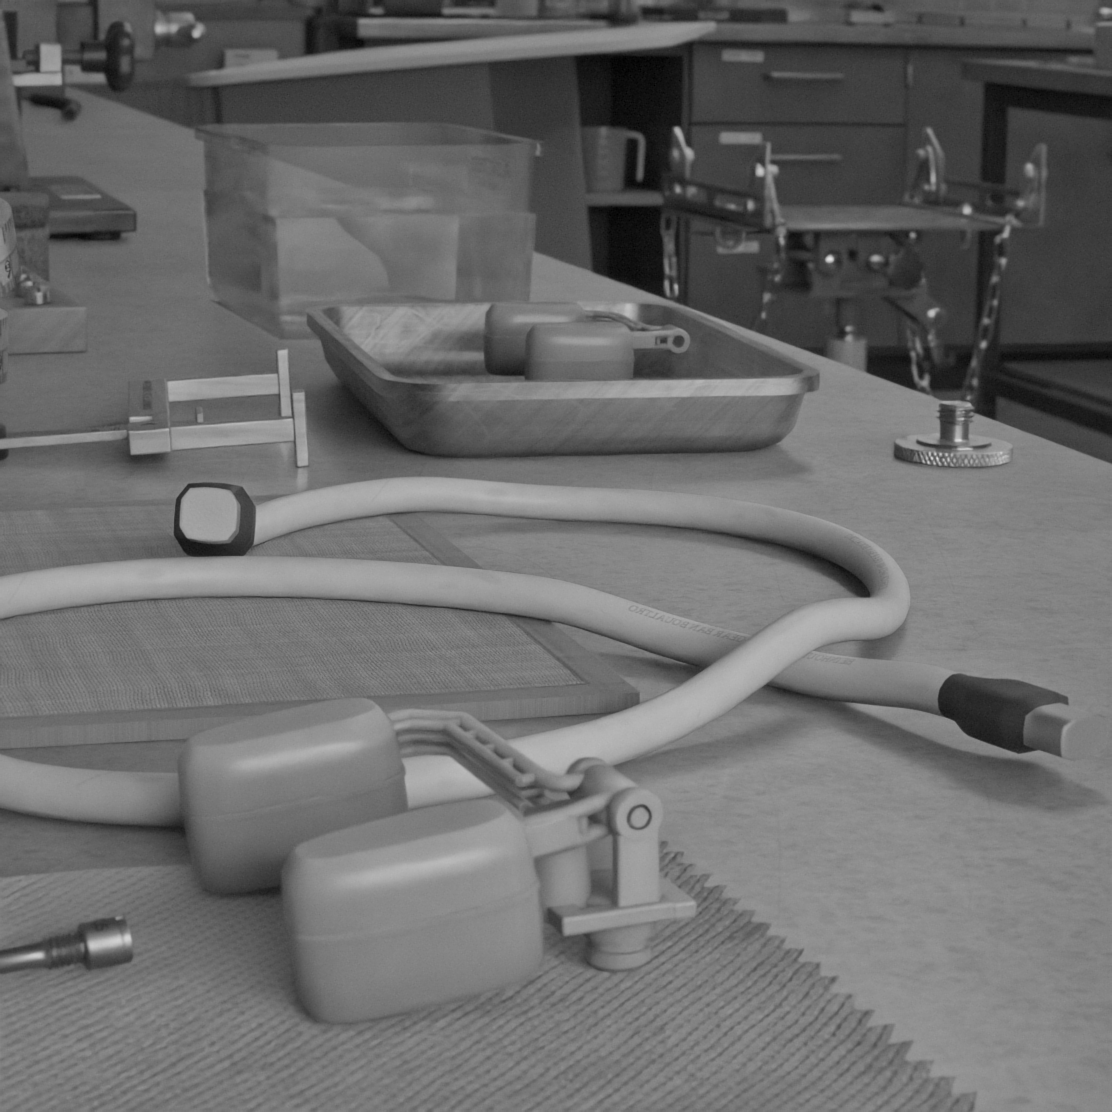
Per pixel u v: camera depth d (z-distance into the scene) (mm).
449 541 556
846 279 6666
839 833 383
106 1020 307
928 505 620
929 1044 307
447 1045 304
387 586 498
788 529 566
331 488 570
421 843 305
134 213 1171
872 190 6639
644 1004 316
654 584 536
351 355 701
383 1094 290
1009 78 5223
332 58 4896
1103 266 6858
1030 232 6781
